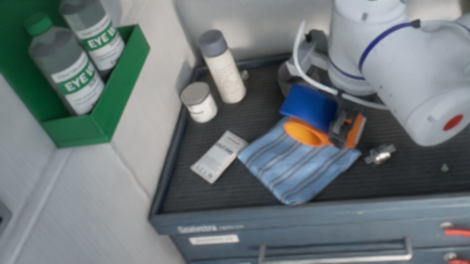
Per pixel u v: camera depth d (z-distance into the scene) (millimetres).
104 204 910
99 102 779
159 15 1253
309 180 1028
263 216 992
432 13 1325
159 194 1079
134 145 1041
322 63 803
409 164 1009
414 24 645
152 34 1199
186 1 1363
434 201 920
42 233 751
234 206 1029
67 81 762
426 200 921
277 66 1349
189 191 1087
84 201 857
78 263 819
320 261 1000
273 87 1285
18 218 710
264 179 1042
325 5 1336
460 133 1038
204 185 1089
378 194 972
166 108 1211
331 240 1027
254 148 1118
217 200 1050
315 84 764
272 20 1379
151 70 1165
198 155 1163
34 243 732
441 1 1300
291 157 1081
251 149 1117
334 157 1054
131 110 1051
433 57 601
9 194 701
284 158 1081
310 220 988
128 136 1024
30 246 724
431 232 982
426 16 1332
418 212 944
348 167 1037
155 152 1124
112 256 911
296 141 1109
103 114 784
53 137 792
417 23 643
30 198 738
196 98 1213
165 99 1213
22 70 753
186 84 1350
